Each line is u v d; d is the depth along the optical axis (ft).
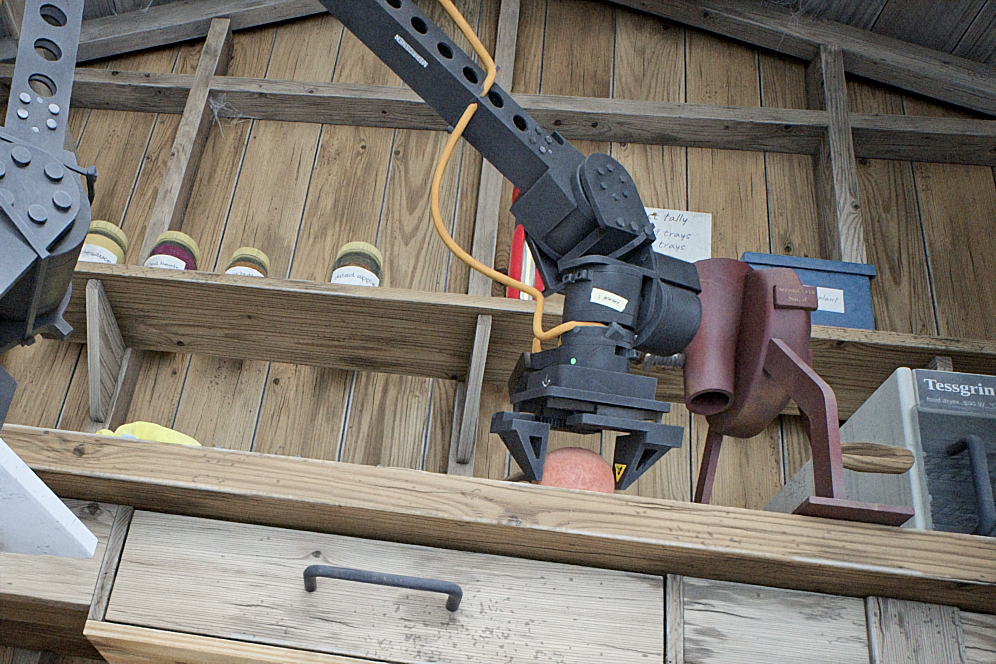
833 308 3.794
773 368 2.403
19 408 4.742
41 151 1.432
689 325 2.235
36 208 1.387
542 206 2.249
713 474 2.827
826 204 4.805
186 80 5.431
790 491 3.427
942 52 5.091
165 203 5.013
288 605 2.129
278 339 4.306
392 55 2.156
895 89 5.271
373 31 2.131
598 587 2.093
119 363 4.520
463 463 4.173
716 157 5.144
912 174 5.010
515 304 3.836
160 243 4.429
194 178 5.318
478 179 5.201
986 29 4.900
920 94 5.240
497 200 4.851
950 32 5.001
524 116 2.206
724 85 5.382
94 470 2.159
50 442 2.202
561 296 4.804
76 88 5.555
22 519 1.341
